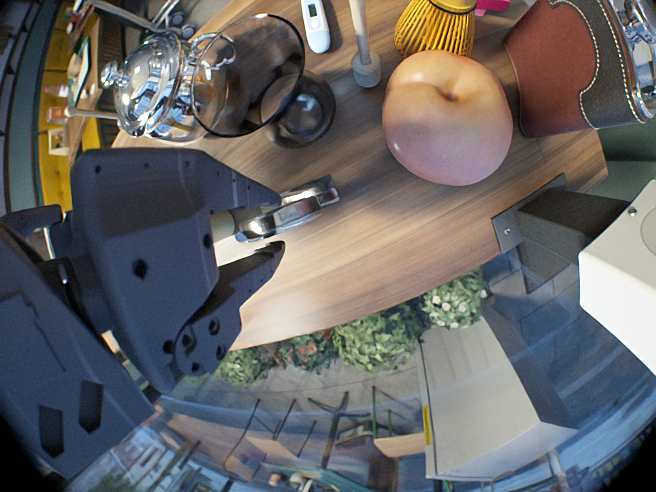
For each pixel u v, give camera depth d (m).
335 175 0.171
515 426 0.309
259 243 0.197
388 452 0.899
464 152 0.082
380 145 0.160
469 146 0.080
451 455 0.394
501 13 0.110
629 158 0.145
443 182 0.108
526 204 0.136
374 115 0.157
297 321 0.204
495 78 0.078
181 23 1.150
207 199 0.064
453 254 0.162
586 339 0.881
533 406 0.313
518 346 0.712
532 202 0.132
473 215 0.153
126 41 1.316
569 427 0.235
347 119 0.161
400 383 1.281
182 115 0.132
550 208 0.108
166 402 2.527
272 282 0.202
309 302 0.197
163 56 0.100
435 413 0.620
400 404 1.324
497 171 0.143
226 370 0.812
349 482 0.684
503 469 0.312
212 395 1.886
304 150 0.173
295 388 1.501
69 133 0.640
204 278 0.051
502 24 0.113
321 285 0.191
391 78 0.103
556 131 0.093
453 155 0.086
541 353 1.006
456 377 0.687
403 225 0.167
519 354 0.626
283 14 0.153
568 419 0.277
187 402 2.190
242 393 1.704
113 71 0.080
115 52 1.169
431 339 1.040
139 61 0.091
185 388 2.050
